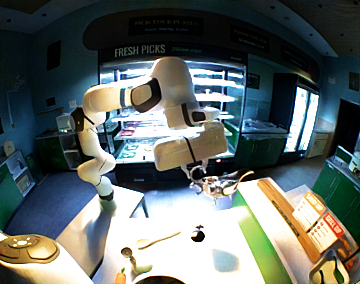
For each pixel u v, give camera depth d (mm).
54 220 1092
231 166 2024
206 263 396
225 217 617
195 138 313
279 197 430
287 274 179
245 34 1749
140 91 298
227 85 1906
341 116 1963
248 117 2495
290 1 722
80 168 604
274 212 397
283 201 405
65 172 2115
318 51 1790
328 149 2462
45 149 1804
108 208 775
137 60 1229
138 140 2316
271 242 300
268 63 2002
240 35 1761
